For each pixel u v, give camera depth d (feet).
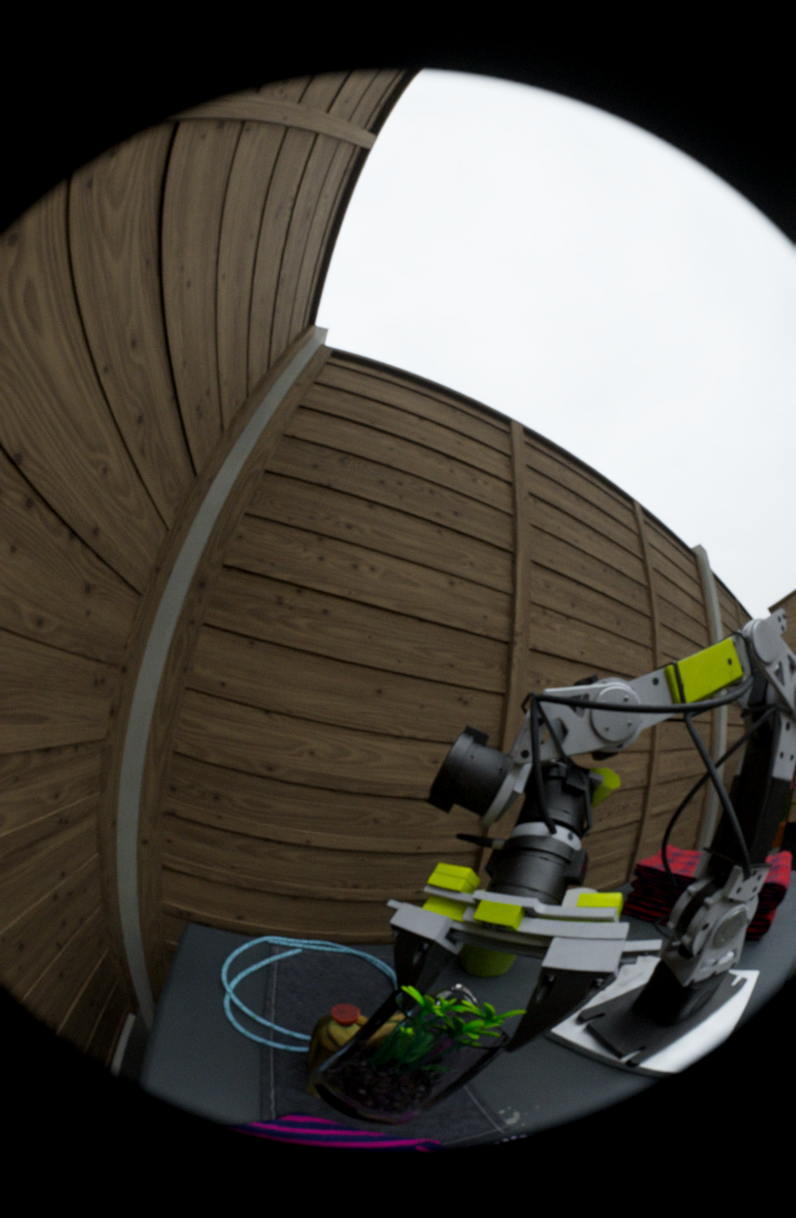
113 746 1.042
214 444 1.540
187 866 1.168
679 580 3.347
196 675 1.483
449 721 1.852
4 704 0.429
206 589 1.565
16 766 0.447
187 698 1.446
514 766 0.716
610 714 0.663
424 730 1.781
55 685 0.683
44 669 0.622
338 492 2.026
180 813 1.255
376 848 1.512
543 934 0.371
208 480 1.550
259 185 0.410
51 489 0.512
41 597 0.582
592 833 1.962
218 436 1.547
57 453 0.490
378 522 2.056
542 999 0.244
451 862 1.615
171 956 0.891
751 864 0.329
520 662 2.045
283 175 0.435
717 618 3.390
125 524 0.969
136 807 1.120
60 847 0.574
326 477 2.012
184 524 1.434
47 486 0.493
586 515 2.848
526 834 0.615
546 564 2.422
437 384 2.597
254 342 1.366
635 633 2.659
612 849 1.984
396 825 1.596
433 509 2.219
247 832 1.341
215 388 1.246
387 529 2.062
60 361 0.339
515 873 0.531
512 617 2.159
